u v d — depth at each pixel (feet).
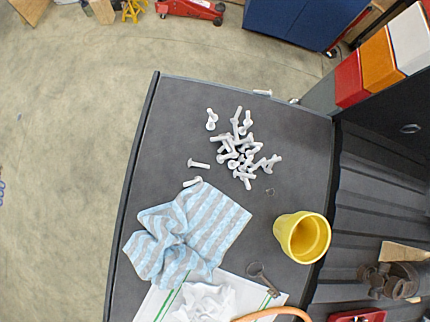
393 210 1.238
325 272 1.198
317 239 0.978
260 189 1.230
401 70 0.614
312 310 1.170
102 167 4.196
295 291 1.166
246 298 1.162
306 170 1.242
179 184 1.231
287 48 4.508
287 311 1.095
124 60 4.436
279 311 1.096
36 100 4.355
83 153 4.223
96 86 4.372
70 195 4.136
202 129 1.262
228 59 4.445
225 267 1.185
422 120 0.841
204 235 1.189
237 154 1.208
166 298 1.161
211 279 1.058
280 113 1.276
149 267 1.043
